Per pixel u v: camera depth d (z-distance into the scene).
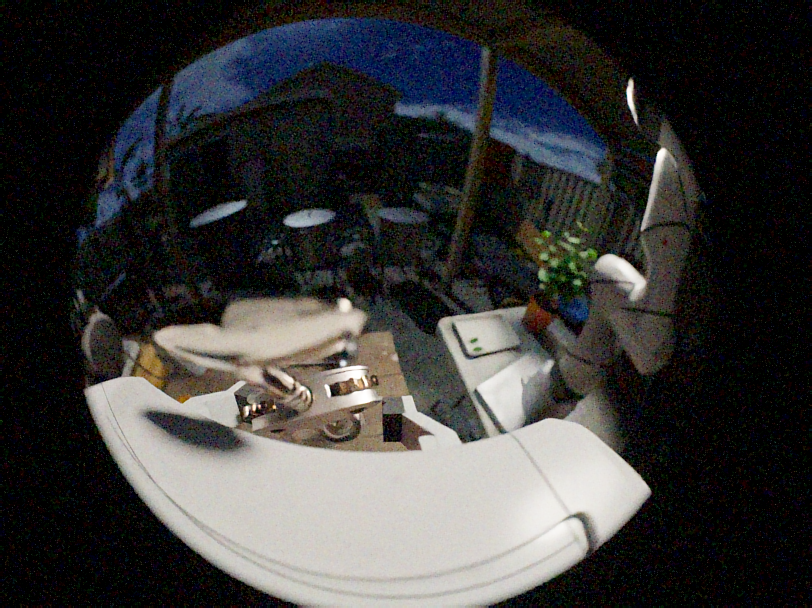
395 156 3.599
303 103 2.426
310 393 0.070
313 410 0.065
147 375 0.209
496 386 0.429
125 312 0.532
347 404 0.069
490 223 4.099
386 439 0.076
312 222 1.396
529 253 1.645
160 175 0.553
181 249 1.037
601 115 0.676
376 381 0.080
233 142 2.427
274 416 0.061
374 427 0.359
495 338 0.576
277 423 0.058
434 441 0.055
